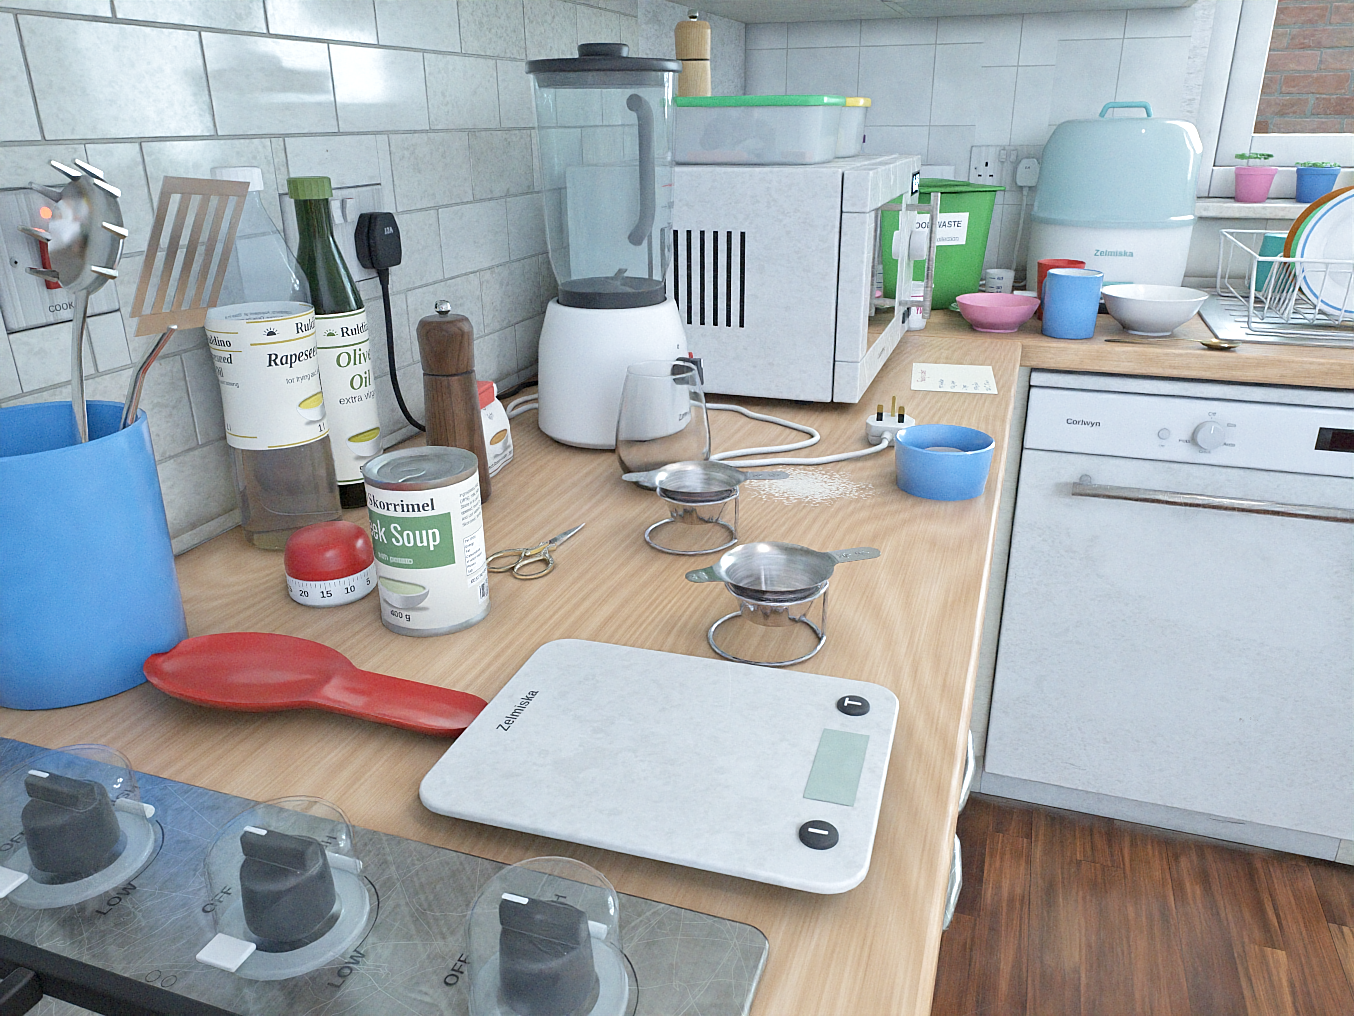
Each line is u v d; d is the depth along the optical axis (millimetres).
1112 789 1736
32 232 628
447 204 1096
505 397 1226
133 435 583
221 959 380
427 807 476
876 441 1040
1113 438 1527
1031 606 1668
